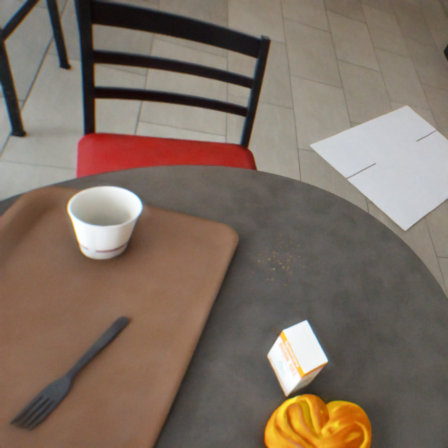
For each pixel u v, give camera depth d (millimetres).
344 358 819
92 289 724
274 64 2566
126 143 1258
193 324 732
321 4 3286
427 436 798
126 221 769
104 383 656
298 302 850
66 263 734
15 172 1565
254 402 715
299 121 2338
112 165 1195
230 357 741
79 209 717
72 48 2011
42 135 1689
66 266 731
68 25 2088
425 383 858
